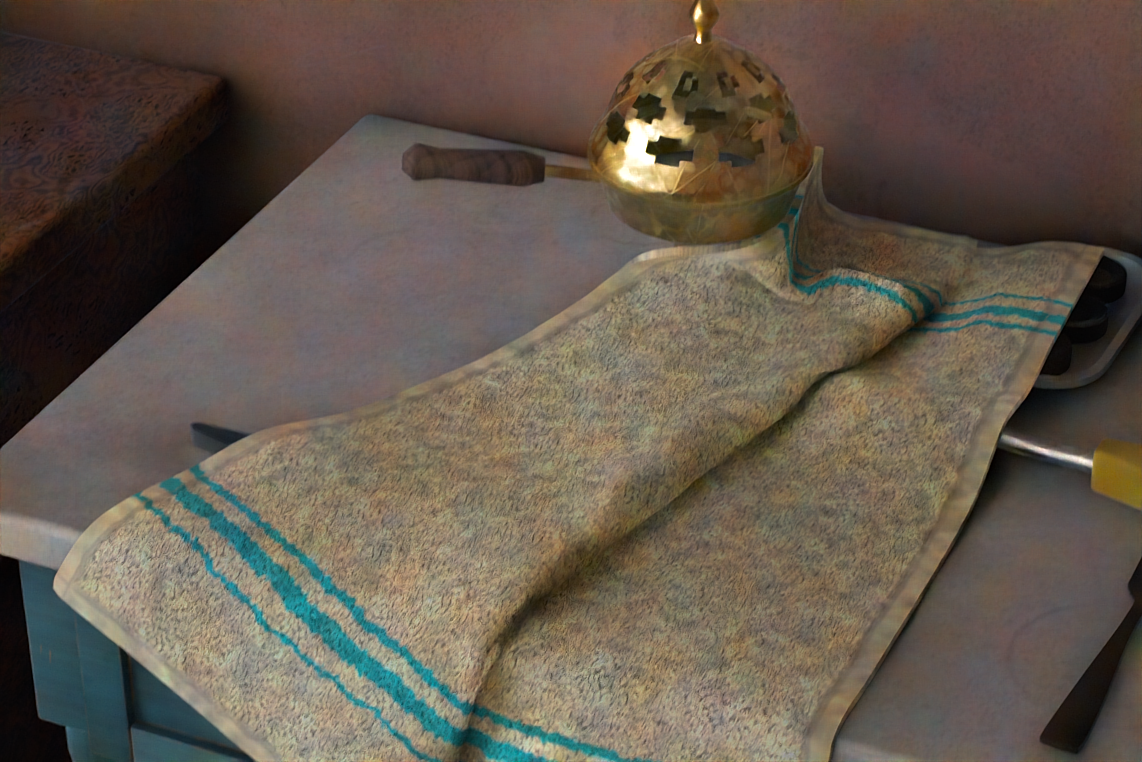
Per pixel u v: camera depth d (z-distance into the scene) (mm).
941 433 1262
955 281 1387
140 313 1606
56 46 1630
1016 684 1137
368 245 1436
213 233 1671
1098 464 1241
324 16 1559
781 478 1253
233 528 1214
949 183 1451
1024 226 1446
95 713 1282
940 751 1102
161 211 1603
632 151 1315
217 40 1598
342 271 1414
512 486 1224
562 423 1285
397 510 1217
